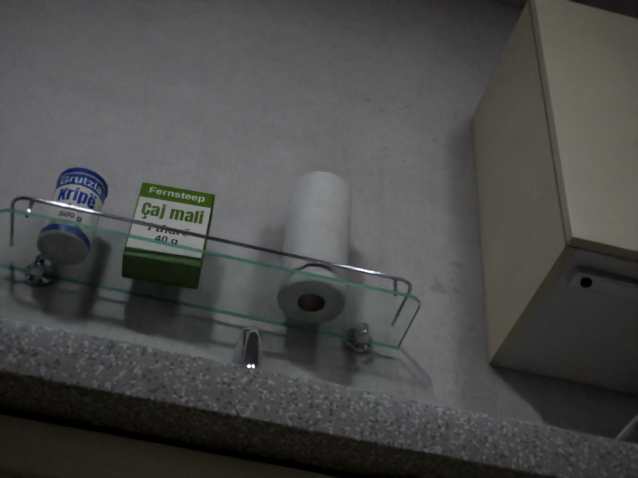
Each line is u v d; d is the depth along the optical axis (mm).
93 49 1776
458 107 1933
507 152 1641
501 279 1531
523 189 1521
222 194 1611
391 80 1938
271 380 630
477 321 1563
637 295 1348
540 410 1473
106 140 1628
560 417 1474
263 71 1856
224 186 1625
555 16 1661
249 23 1947
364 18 2061
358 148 1774
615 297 1373
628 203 1368
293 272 1352
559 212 1352
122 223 1516
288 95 1826
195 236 1364
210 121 1724
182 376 615
